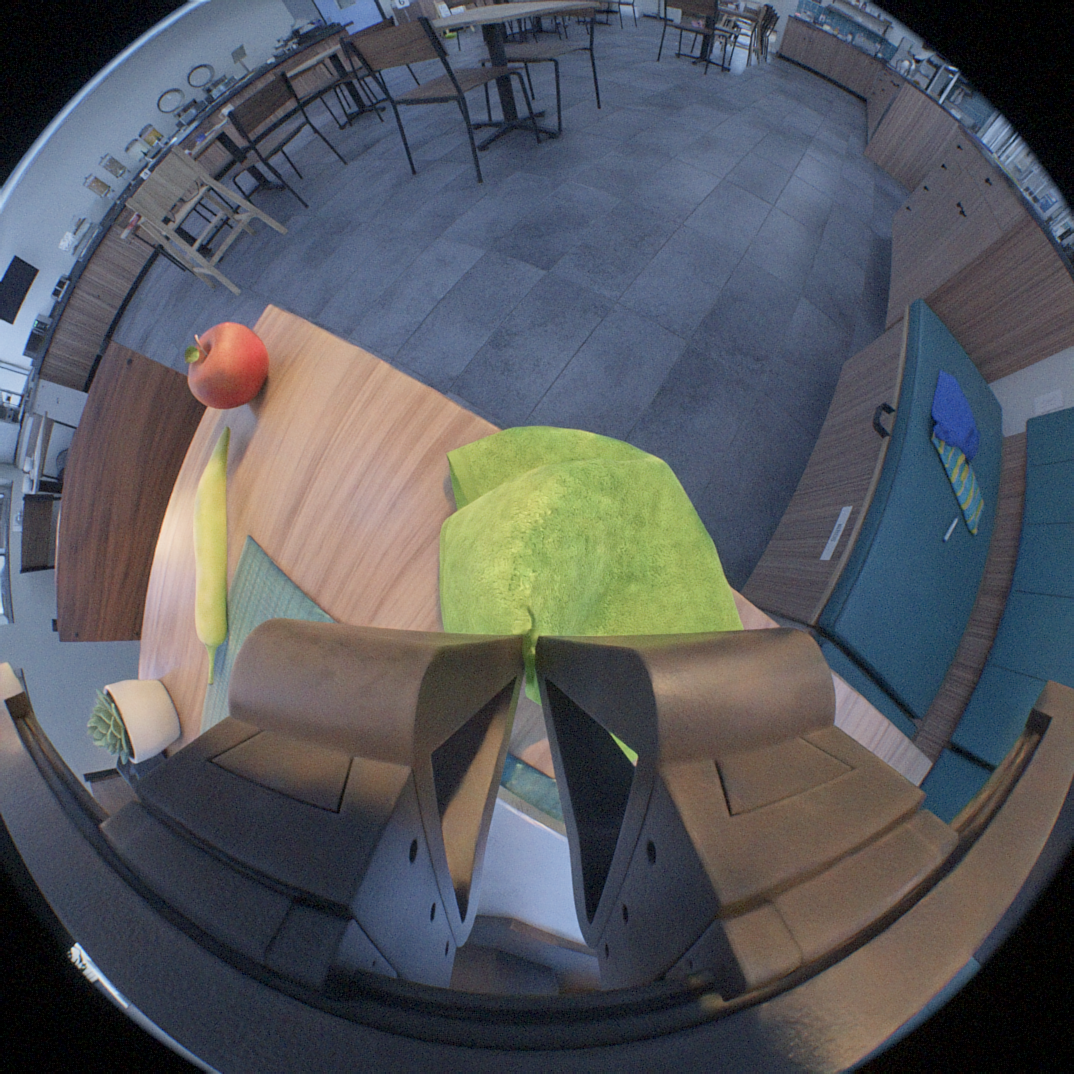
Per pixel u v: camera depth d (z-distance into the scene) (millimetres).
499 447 156
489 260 975
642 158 922
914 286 499
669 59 932
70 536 189
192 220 1547
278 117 1409
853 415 599
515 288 956
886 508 374
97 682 683
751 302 853
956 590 331
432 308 991
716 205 874
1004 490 326
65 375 1255
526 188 978
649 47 965
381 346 1009
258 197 1298
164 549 204
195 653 193
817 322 816
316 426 180
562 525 118
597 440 162
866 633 369
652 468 139
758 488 839
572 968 118
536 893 135
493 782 50
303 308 1082
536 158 985
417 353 988
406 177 1071
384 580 170
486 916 137
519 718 158
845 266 789
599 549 135
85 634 220
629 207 920
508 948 125
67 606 190
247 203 852
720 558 848
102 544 244
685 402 876
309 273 1097
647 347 895
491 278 970
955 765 211
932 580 346
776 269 839
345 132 1233
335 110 1347
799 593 536
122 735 127
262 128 1397
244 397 170
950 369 337
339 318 1046
